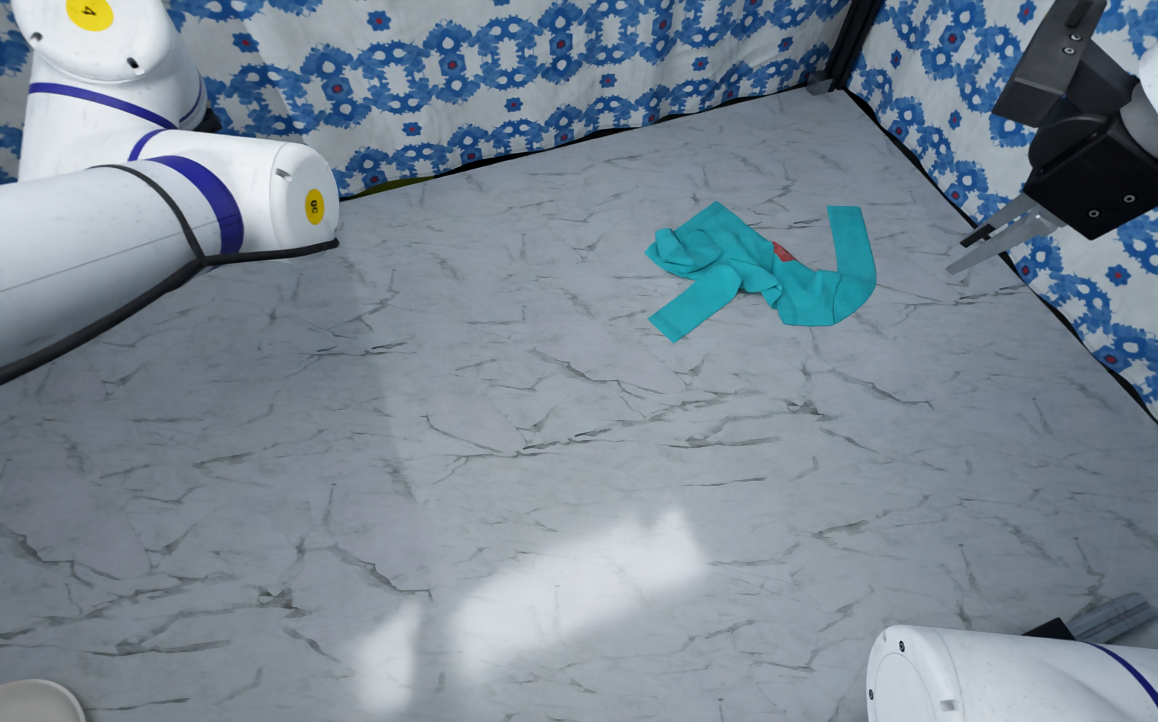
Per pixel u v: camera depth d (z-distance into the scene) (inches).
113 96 18.07
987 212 42.70
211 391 36.46
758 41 46.88
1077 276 37.82
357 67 37.42
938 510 32.91
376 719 27.73
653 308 39.81
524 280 40.96
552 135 46.88
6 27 29.28
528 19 38.33
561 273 41.29
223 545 31.75
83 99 17.74
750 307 39.89
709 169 46.66
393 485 33.48
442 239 42.82
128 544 31.75
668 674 28.74
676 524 32.44
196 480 33.57
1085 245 36.55
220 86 35.29
